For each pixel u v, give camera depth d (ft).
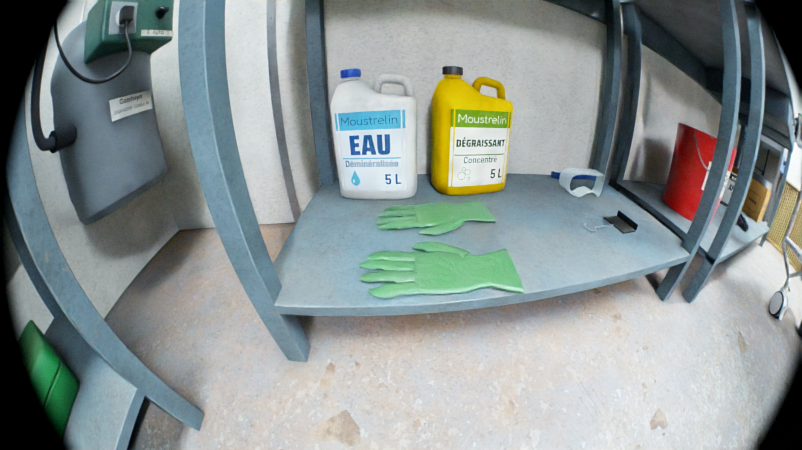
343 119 1.613
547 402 1.012
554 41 1.816
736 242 1.168
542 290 1.075
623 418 0.779
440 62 1.968
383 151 1.713
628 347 1.174
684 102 1.974
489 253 1.296
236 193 0.773
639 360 1.060
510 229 1.539
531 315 1.563
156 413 0.686
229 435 0.782
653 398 0.794
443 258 1.260
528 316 1.559
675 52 1.512
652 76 1.867
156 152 1.319
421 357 1.349
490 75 2.039
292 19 1.611
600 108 2.177
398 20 1.735
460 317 1.600
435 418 1.021
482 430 0.940
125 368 0.439
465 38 1.846
